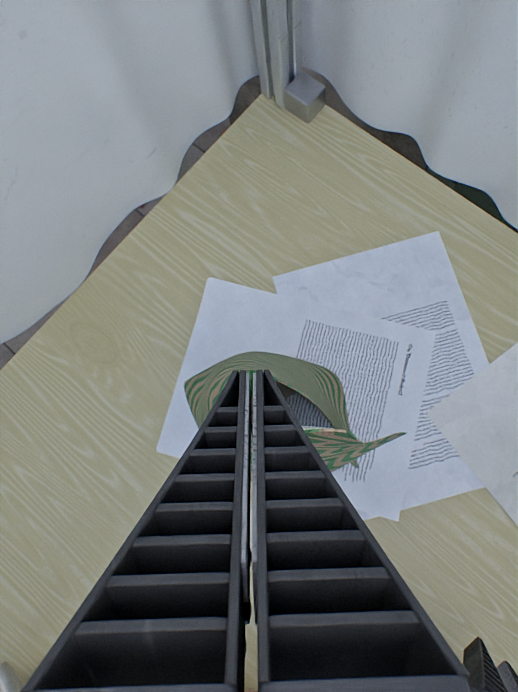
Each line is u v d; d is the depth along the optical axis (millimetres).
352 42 537
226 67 585
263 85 625
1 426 571
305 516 102
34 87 403
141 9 441
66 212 527
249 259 596
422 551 510
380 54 519
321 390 474
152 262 604
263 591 84
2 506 551
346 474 531
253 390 138
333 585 88
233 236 604
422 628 80
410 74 527
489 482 519
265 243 599
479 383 543
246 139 633
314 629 80
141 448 554
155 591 87
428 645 79
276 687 71
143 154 541
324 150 622
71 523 541
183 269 599
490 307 562
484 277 571
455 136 533
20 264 503
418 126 593
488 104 475
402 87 547
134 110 487
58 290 580
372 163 613
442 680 71
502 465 522
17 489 554
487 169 558
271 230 603
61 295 592
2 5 340
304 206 607
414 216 594
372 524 520
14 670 477
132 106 482
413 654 85
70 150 479
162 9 456
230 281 592
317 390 443
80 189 525
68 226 539
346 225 597
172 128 580
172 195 623
